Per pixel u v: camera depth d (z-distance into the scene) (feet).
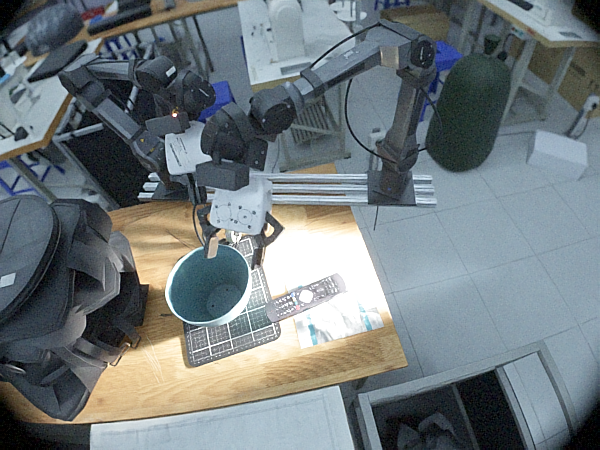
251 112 1.655
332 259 2.523
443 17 8.155
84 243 1.934
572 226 5.097
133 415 1.957
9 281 1.480
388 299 4.766
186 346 2.216
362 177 2.929
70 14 6.867
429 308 4.607
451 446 2.662
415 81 1.824
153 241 2.834
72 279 1.753
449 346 4.245
